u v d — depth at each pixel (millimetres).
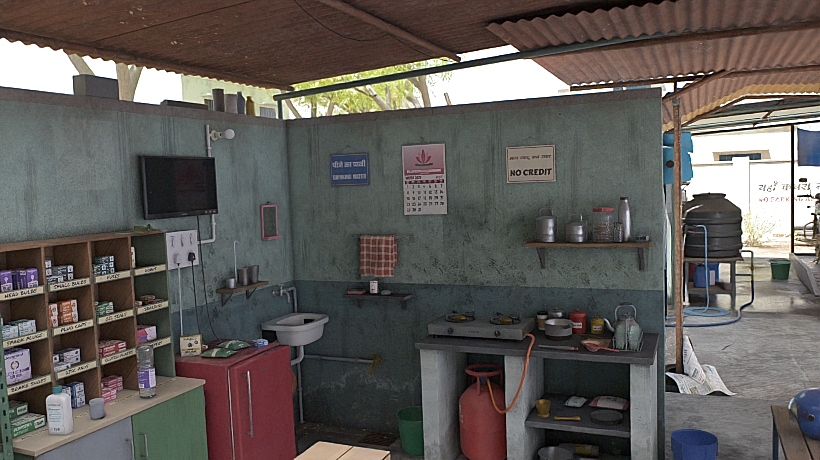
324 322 4468
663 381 3788
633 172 3762
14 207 2808
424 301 4356
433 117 4225
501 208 4093
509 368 3602
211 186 3845
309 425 4741
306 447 4343
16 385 2555
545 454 3816
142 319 3390
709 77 4991
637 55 4299
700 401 4899
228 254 4098
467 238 4199
